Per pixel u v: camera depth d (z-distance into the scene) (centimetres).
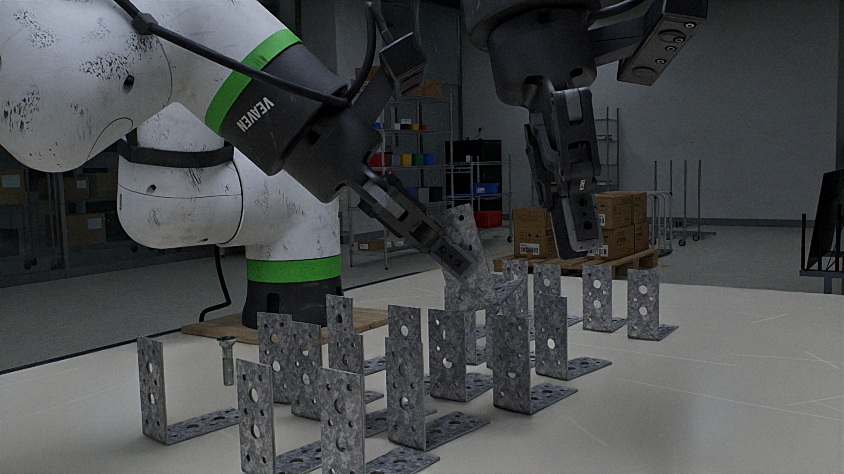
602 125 1104.5
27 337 443.5
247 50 57.1
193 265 751.7
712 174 1023.4
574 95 49.1
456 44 1231.6
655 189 810.3
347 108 61.1
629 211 619.3
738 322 105.1
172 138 88.3
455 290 63.9
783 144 970.3
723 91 1005.6
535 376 81.6
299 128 57.6
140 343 65.3
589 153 50.1
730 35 994.2
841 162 995.1
